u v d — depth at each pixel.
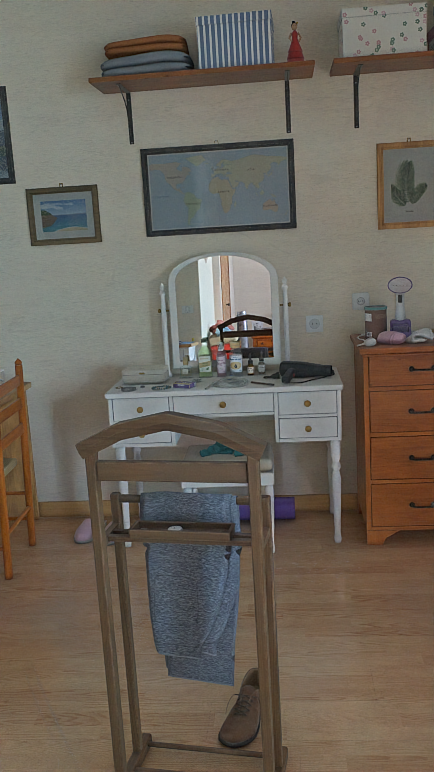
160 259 3.852
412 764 2.107
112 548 3.696
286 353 3.788
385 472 3.481
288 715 2.351
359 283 3.791
